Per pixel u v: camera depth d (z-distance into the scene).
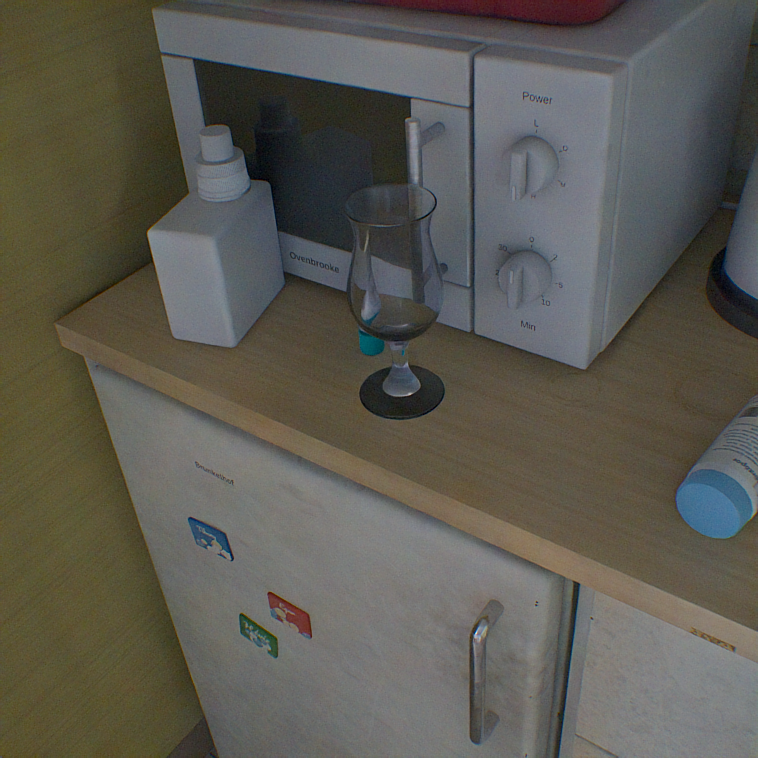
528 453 0.699
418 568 0.744
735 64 0.842
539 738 0.808
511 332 0.778
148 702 1.284
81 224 0.924
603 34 0.665
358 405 0.760
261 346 0.839
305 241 0.872
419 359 0.806
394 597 0.792
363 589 0.817
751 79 0.945
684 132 0.772
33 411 0.949
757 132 0.972
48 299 0.920
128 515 1.125
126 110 0.926
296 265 0.900
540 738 0.812
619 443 0.701
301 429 0.740
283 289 0.918
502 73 0.647
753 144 0.981
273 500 0.827
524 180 0.655
